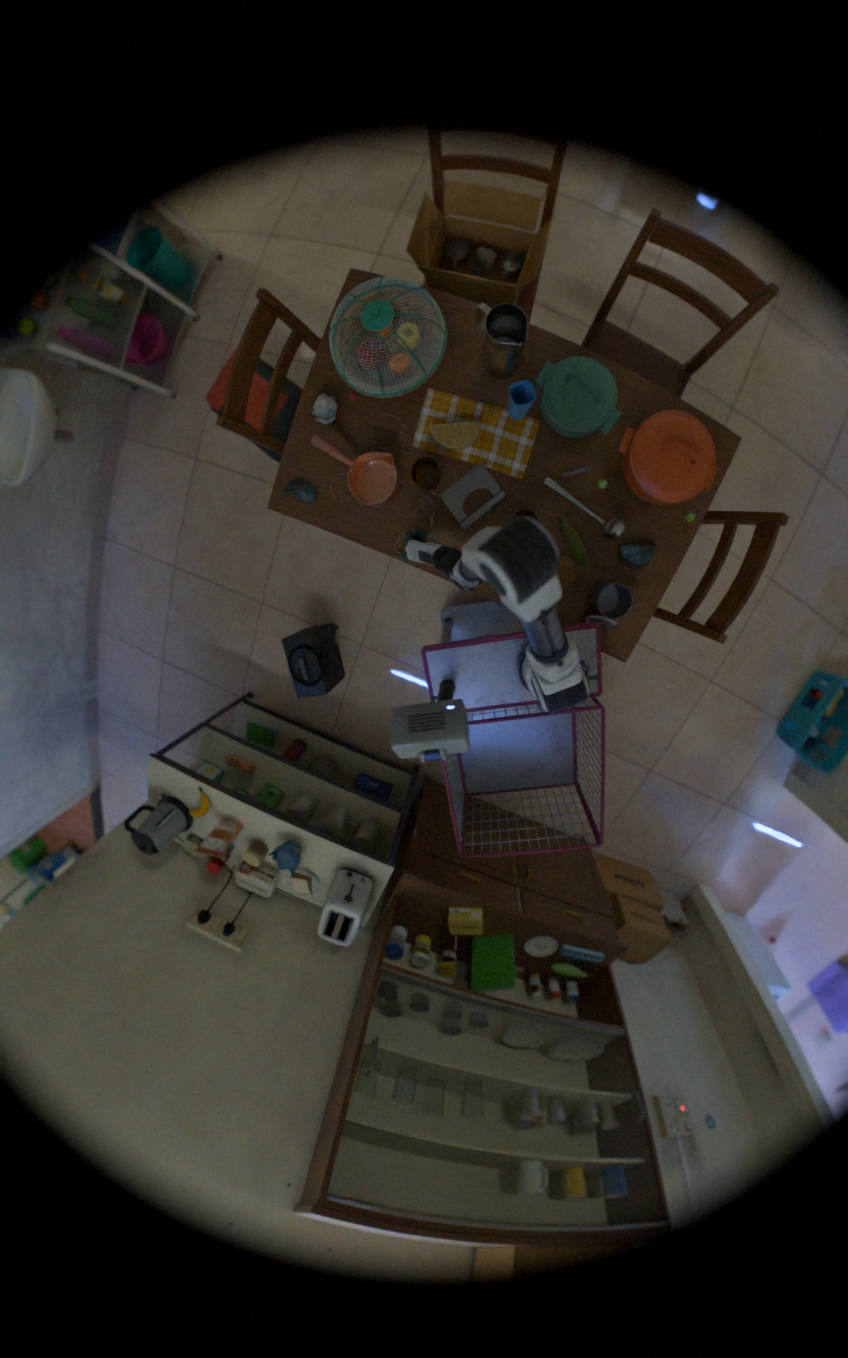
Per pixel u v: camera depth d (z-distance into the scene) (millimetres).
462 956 1646
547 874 1827
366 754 2130
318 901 1616
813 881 2286
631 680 1920
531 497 1014
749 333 1235
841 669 1738
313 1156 811
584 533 1032
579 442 944
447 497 1032
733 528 993
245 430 965
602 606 1099
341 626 1987
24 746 1839
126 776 2594
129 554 1954
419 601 1897
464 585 899
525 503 1021
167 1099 802
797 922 2452
